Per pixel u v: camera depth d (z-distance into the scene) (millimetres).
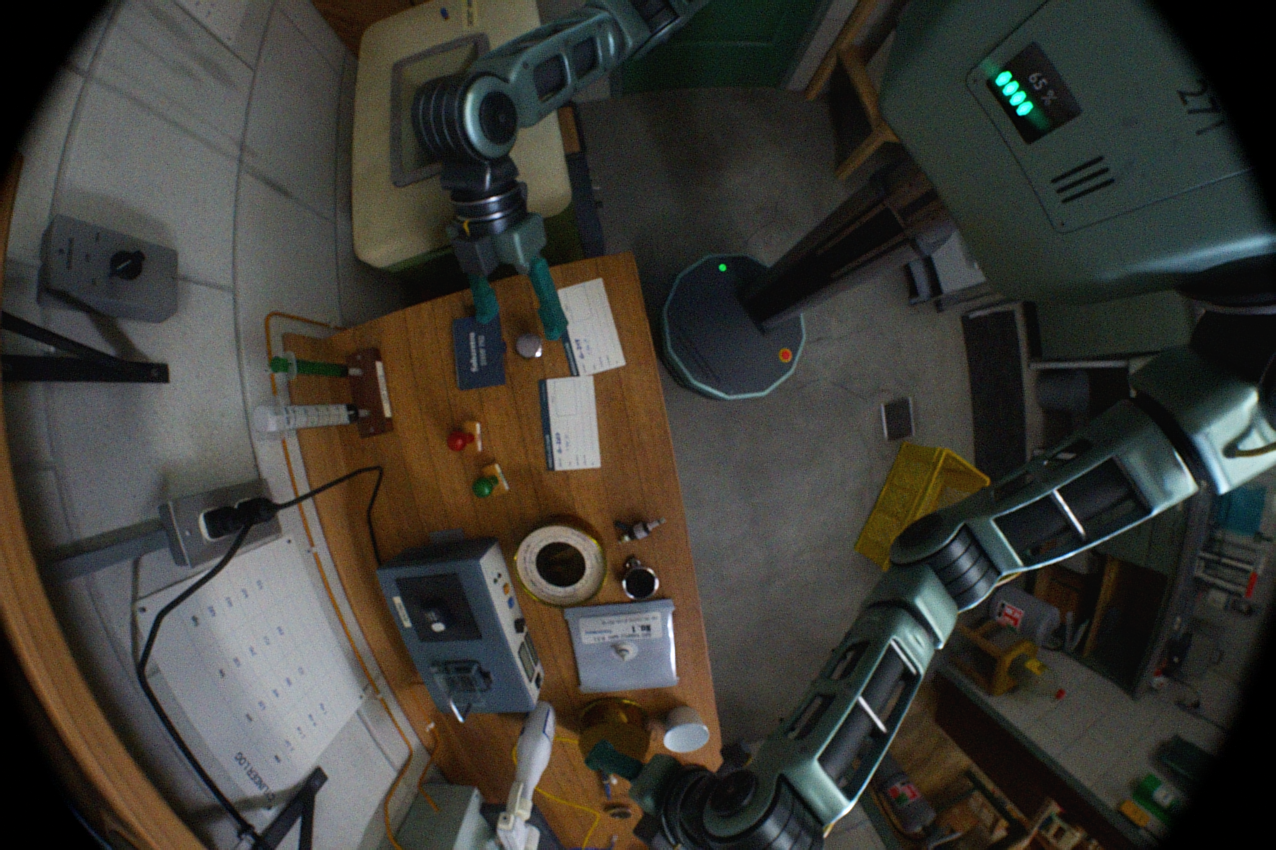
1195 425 81
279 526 287
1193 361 88
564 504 451
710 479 1354
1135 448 120
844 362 1330
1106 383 1146
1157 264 84
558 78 222
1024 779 822
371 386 411
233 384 277
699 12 814
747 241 1277
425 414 436
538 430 442
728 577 1394
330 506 391
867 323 1318
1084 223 113
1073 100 79
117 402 148
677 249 1274
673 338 1045
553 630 468
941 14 104
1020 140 119
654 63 1040
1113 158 78
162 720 117
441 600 373
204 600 197
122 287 135
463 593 377
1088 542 152
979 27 92
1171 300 566
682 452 1342
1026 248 160
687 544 461
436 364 431
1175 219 64
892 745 1561
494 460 444
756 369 1060
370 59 353
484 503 449
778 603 1415
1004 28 82
